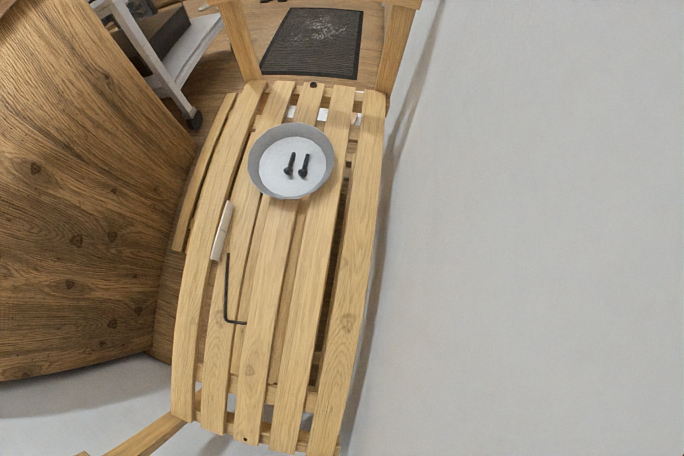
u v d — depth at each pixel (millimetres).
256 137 341
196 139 726
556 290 58
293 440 238
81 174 298
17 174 149
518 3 63
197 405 272
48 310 222
